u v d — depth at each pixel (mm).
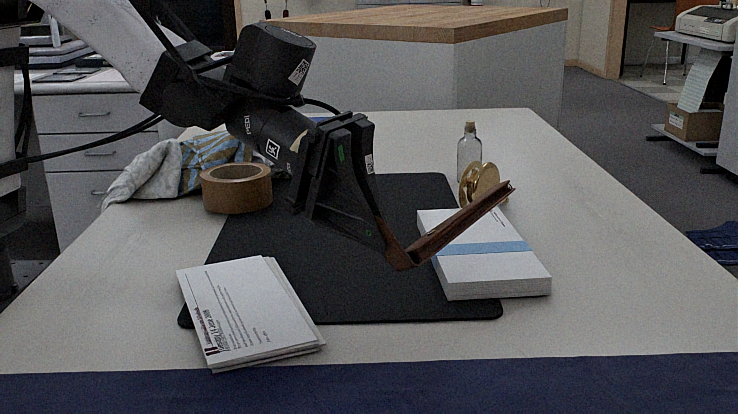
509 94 1945
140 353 631
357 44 1797
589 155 3931
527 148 1286
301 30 1895
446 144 1328
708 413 529
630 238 863
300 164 628
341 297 719
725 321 662
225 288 718
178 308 712
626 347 622
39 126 2375
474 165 949
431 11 2169
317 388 571
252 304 683
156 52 656
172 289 755
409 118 1557
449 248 781
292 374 591
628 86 5991
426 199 1011
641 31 7125
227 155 1054
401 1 6562
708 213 3004
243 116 669
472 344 633
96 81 2367
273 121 656
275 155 656
